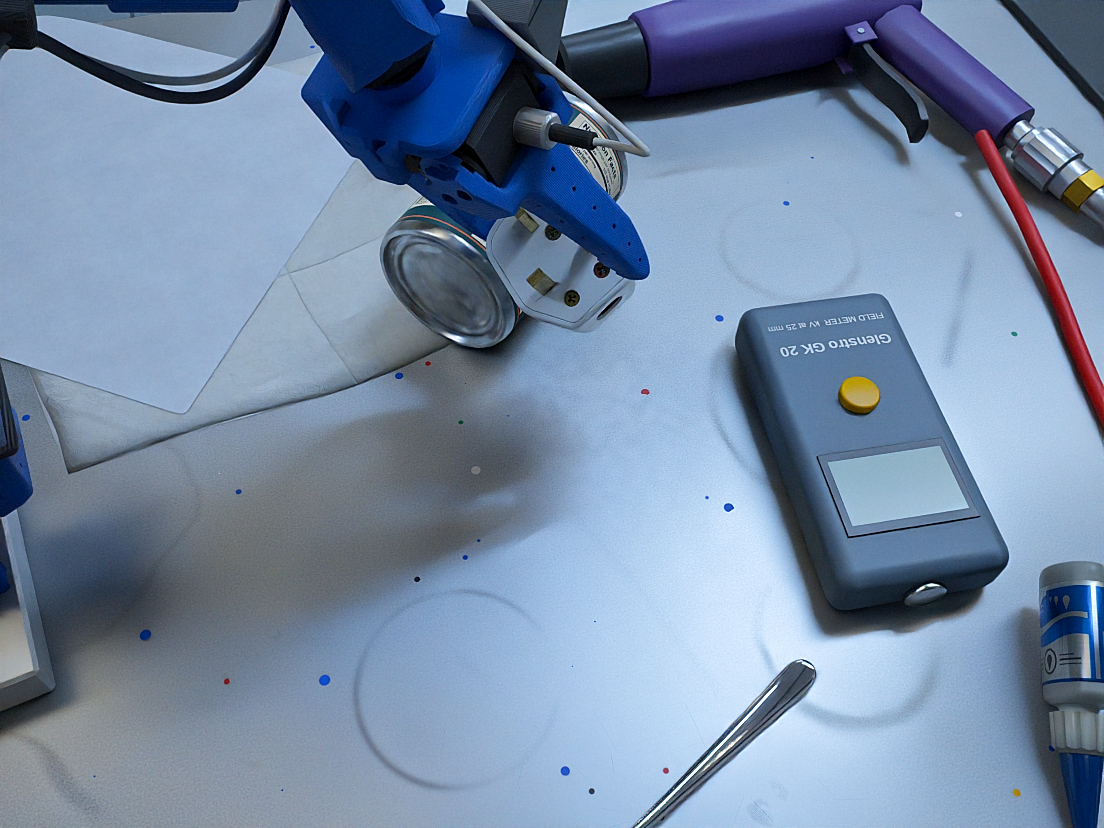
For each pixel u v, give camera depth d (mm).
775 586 397
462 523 409
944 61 538
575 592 394
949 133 550
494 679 373
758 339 434
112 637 378
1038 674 380
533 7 292
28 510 407
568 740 362
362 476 420
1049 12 604
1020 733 367
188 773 352
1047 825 350
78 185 508
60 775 350
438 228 408
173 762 354
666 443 433
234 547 400
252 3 598
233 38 579
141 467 420
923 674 379
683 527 411
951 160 538
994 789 356
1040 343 469
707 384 451
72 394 438
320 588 392
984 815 351
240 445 427
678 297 479
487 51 301
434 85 303
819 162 534
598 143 302
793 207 515
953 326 474
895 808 352
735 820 348
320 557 399
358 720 364
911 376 424
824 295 482
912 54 545
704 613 390
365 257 487
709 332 468
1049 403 450
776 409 417
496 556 401
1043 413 447
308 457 424
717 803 351
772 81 570
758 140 542
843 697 373
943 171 533
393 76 299
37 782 349
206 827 342
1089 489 426
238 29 584
